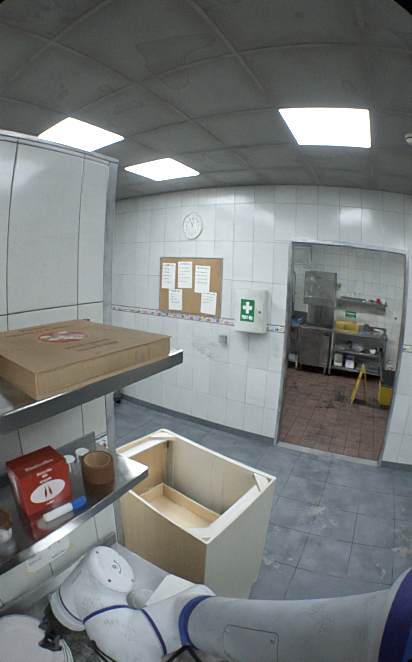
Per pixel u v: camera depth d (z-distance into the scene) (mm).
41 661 478
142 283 4550
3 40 746
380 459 3143
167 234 4241
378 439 3800
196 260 4055
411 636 107
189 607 409
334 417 4574
